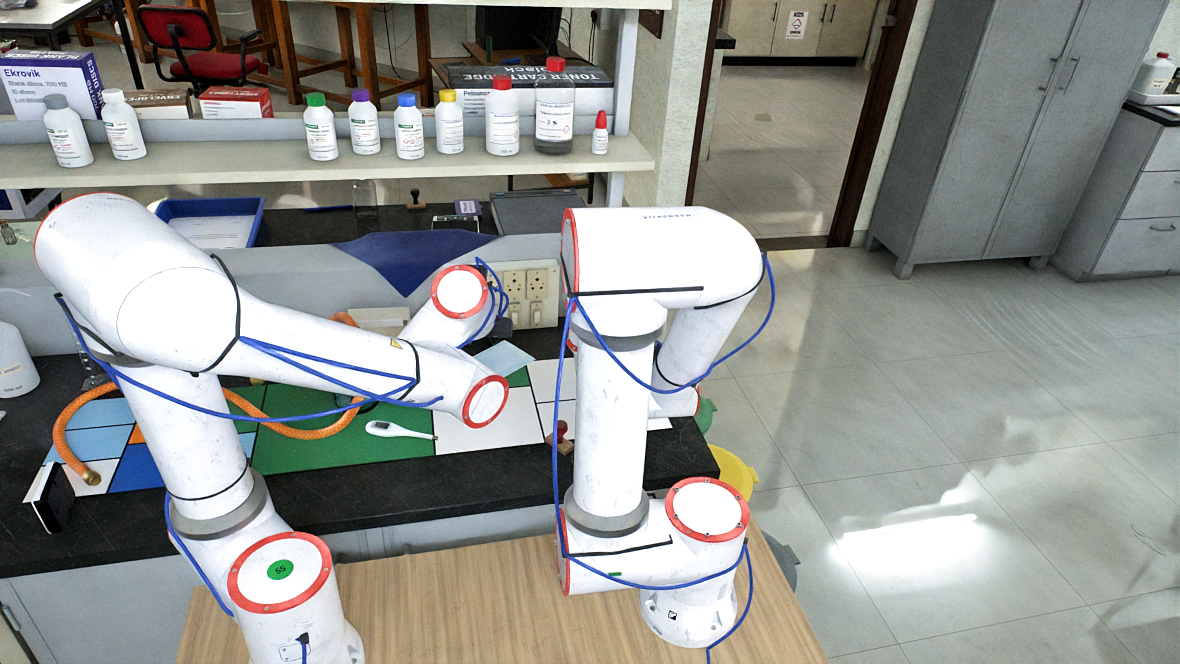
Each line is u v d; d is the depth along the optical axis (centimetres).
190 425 82.3
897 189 376.1
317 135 131.9
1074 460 273.8
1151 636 212.8
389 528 127.7
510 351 160.1
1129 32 328.6
